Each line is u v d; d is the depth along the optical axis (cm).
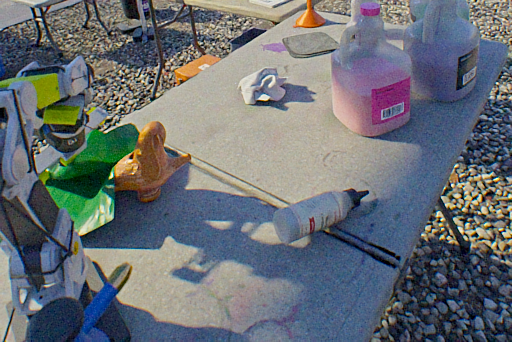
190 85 128.7
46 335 37.8
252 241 76.1
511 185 180.7
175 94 124.7
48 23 414.3
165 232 79.5
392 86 96.2
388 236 74.6
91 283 70.1
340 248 73.2
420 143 96.0
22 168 50.5
